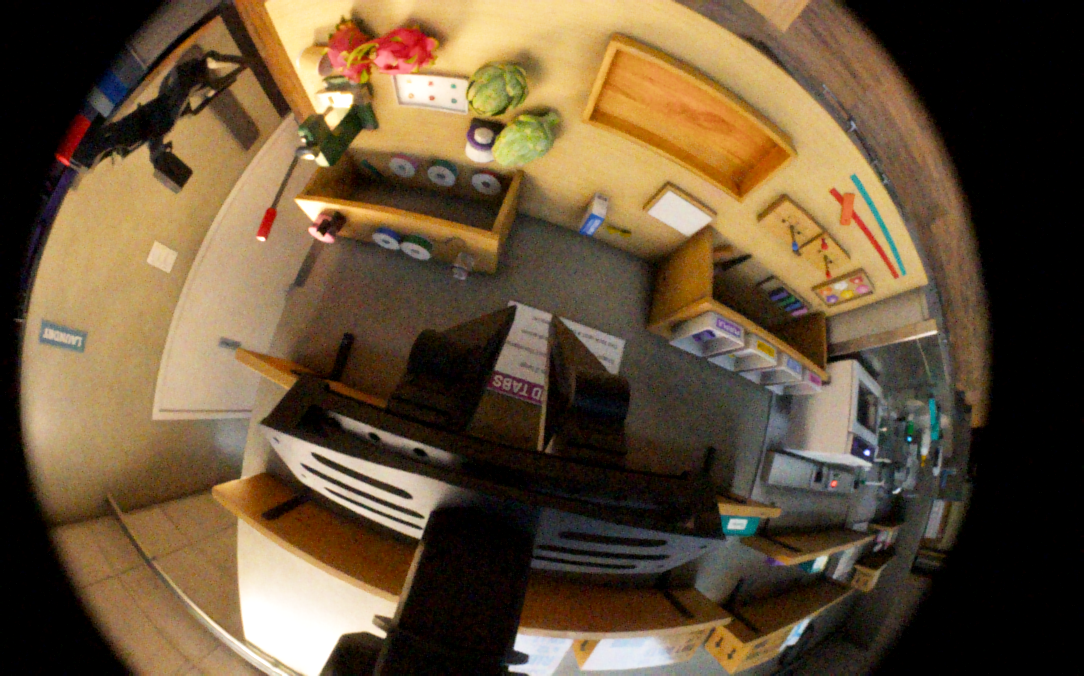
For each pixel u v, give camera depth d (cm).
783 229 36.1
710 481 7.5
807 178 24.8
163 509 80.1
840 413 41.0
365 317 65.6
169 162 12.0
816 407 50.2
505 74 27.3
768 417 68.0
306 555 38.3
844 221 25.0
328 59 29.4
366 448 9.6
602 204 54.4
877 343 31.3
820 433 46.3
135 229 51.5
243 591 49.7
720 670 51.5
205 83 9.7
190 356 110.5
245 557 52.5
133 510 57.3
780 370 53.8
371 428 7.8
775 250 44.0
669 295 61.0
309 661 47.1
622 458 8.0
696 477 7.6
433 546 6.0
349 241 68.3
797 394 58.8
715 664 52.4
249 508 40.6
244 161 102.4
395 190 71.2
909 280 18.7
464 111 41.9
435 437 7.8
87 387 36.4
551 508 5.4
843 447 37.1
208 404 131.3
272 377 42.8
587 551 7.6
